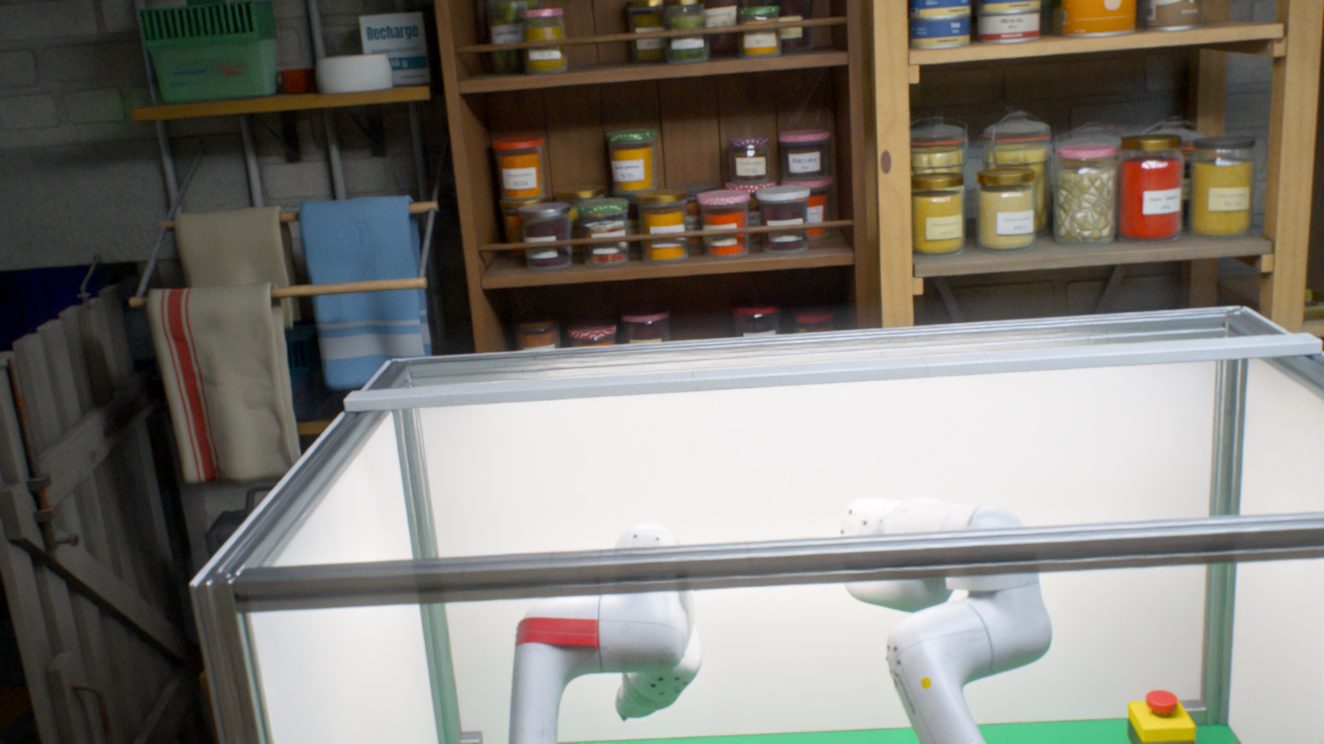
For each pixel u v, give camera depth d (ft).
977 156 7.224
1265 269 6.094
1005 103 7.137
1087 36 5.991
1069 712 6.078
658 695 5.109
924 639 4.098
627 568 3.487
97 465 6.968
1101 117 7.128
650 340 7.157
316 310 6.769
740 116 7.121
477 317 6.688
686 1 6.300
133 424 7.301
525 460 5.837
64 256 7.537
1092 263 6.118
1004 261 6.130
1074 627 5.954
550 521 5.916
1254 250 6.074
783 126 7.128
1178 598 5.892
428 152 7.325
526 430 5.796
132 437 7.553
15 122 7.352
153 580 7.596
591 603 4.328
